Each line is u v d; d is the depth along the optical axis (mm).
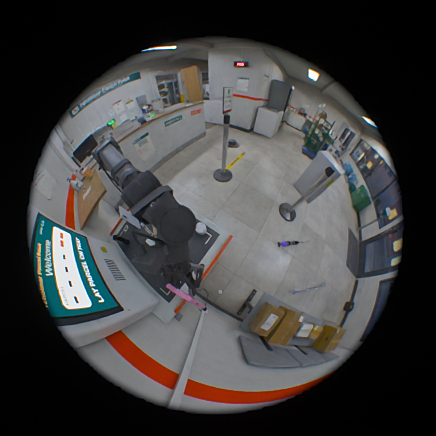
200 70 1292
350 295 783
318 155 896
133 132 902
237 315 980
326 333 348
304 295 1001
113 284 239
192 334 376
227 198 1503
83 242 218
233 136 2198
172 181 1632
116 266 336
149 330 247
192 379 100
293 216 1370
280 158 1921
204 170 1707
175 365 142
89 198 387
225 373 162
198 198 1505
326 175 626
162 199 128
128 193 141
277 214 1421
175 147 1784
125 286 286
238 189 1561
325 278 1045
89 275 160
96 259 246
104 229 619
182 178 1649
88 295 110
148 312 320
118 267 343
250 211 1433
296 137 2624
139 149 1201
